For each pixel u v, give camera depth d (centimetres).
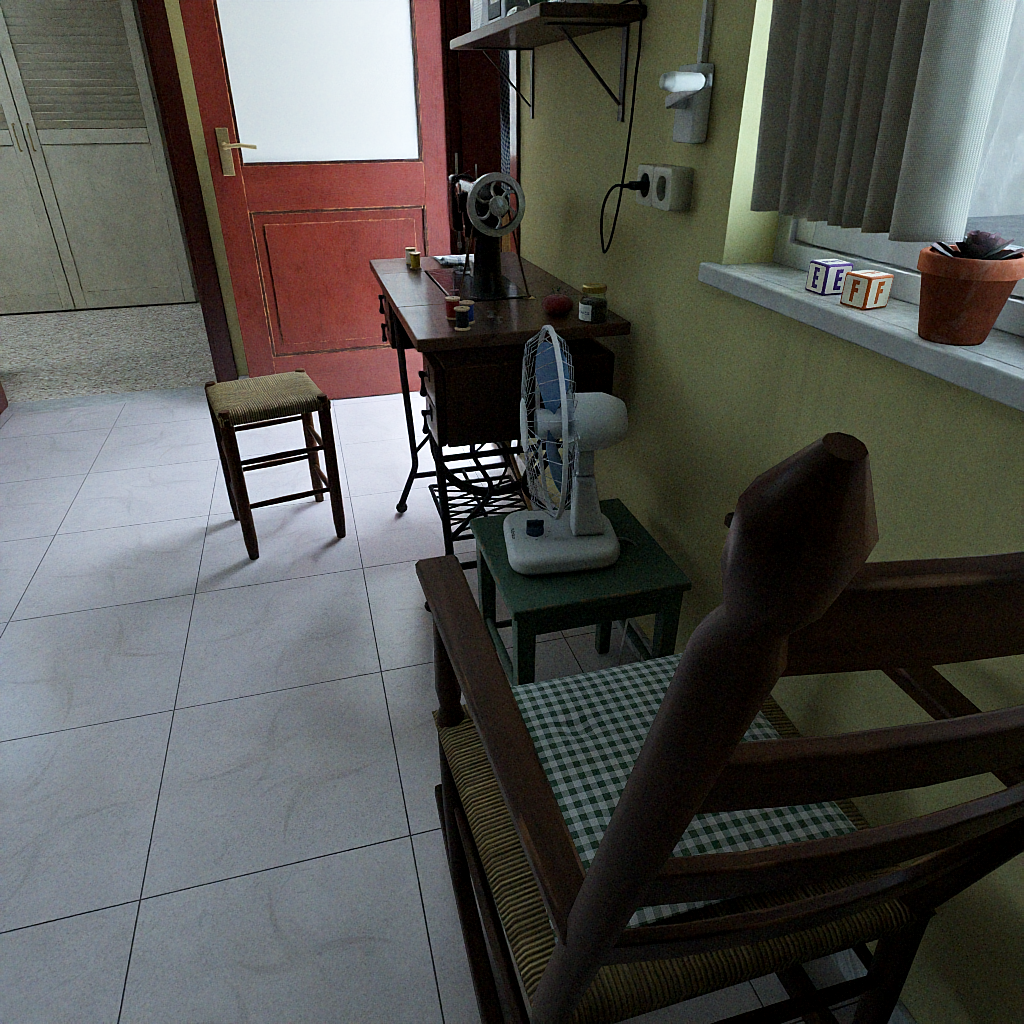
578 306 158.9
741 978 71.6
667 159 128.0
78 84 422.7
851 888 56.2
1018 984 79.0
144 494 246.8
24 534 223.9
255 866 124.8
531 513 143.1
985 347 75.0
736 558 21.5
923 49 67.4
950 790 84.6
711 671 24.9
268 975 109.0
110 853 127.2
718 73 109.8
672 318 134.1
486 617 157.6
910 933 77.0
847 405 92.5
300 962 110.6
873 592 23.3
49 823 132.7
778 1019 80.0
